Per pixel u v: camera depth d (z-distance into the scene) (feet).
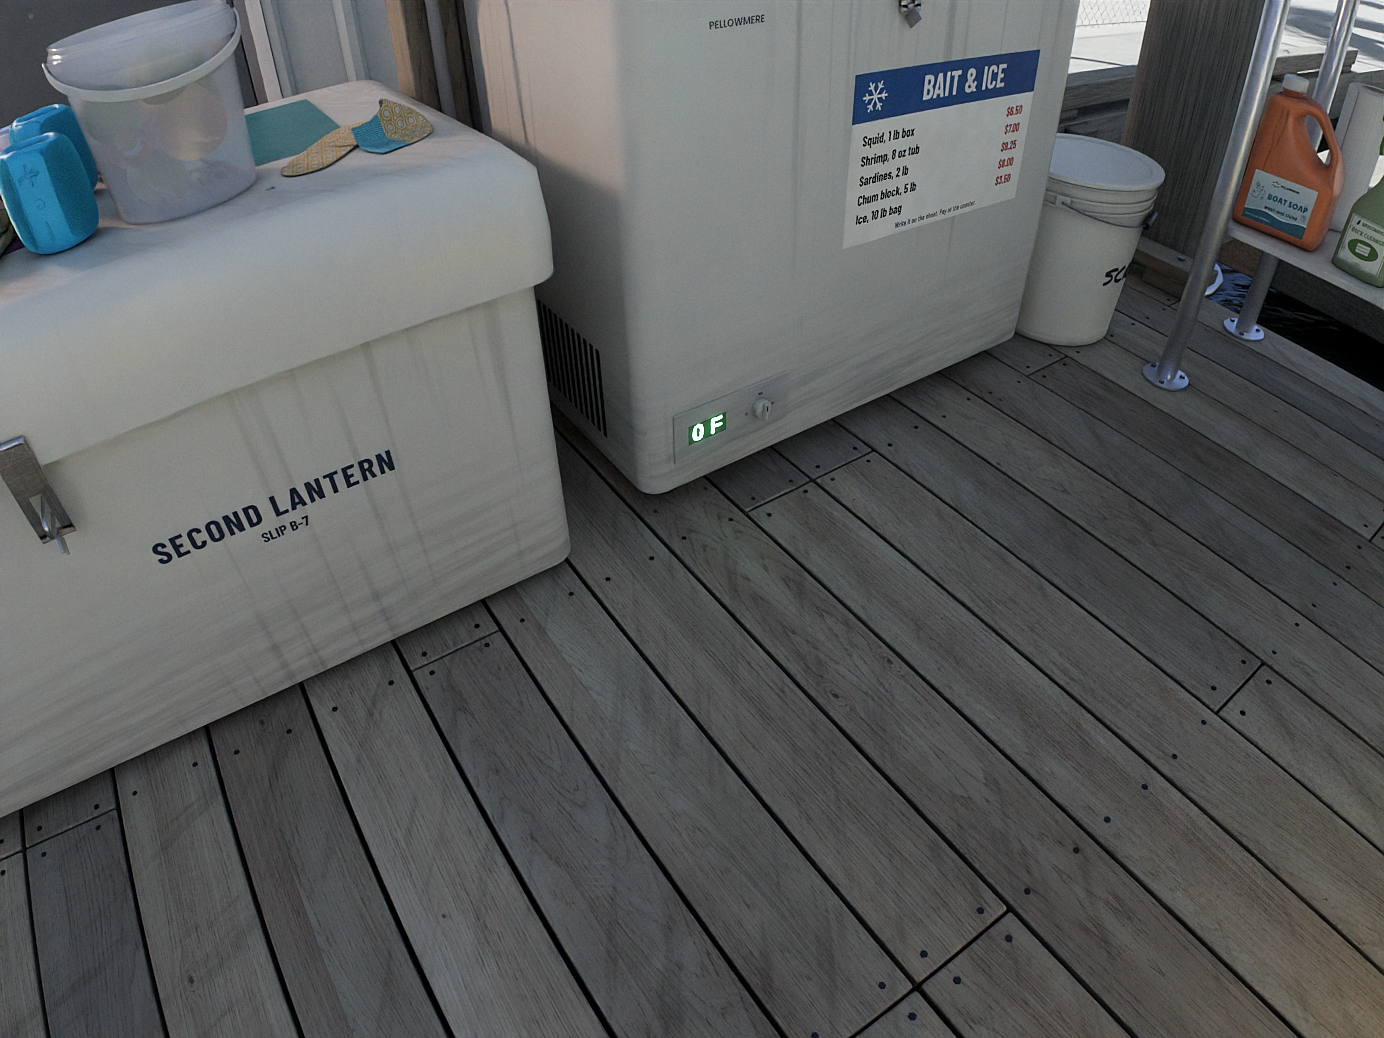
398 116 3.050
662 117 3.107
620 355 3.889
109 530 2.708
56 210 2.365
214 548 2.992
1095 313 5.410
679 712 3.517
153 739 3.285
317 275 2.601
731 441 4.380
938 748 3.315
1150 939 2.634
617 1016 2.592
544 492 3.771
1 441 2.265
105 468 2.587
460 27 4.004
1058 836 2.978
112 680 3.024
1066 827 3.003
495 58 3.791
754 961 2.716
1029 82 4.092
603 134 3.211
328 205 2.577
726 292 3.790
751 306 3.923
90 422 2.410
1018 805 3.093
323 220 2.564
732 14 3.002
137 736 3.230
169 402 2.533
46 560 2.621
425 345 3.039
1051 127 4.397
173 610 3.026
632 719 3.500
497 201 2.814
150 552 2.846
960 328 4.967
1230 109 5.764
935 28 3.556
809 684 3.594
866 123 3.664
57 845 3.038
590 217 3.597
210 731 3.494
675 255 3.517
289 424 2.902
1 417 2.233
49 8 6.348
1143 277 6.337
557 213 3.876
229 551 3.036
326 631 3.510
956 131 4.005
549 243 3.053
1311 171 4.074
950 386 5.260
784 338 4.168
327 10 7.889
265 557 3.142
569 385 4.610
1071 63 12.309
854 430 4.945
